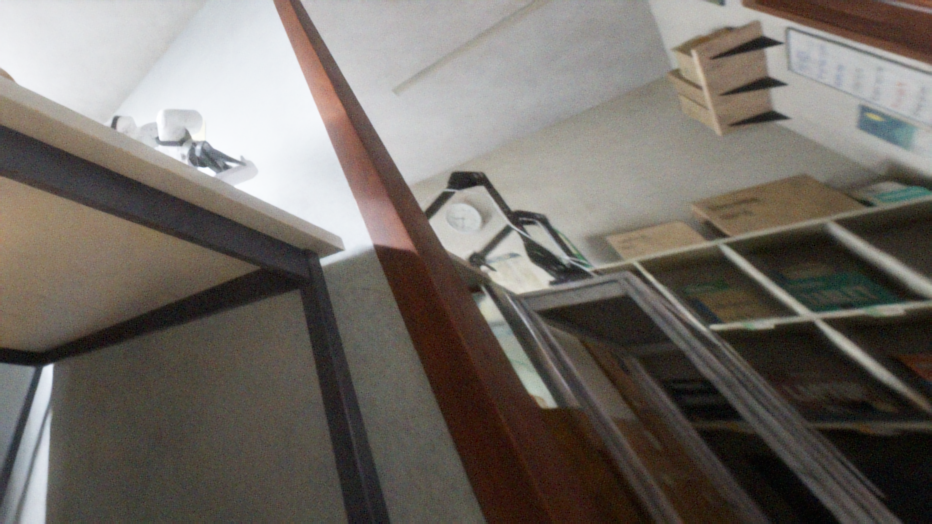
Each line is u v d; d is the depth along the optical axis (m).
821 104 1.717
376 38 2.406
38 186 0.343
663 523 0.722
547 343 0.977
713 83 1.894
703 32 1.981
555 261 1.153
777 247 1.844
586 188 2.614
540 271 2.599
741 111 2.040
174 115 0.807
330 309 0.488
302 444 0.481
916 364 1.462
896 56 1.277
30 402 1.230
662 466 1.069
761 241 1.799
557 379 0.996
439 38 2.390
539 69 2.558
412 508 0.363
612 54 2.444
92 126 0.367
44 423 1.177
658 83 2.573
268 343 0.606
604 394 1.214
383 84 2.710
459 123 3.009
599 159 2.633
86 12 2.325
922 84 1.271
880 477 1.358
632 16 2.228
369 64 2.572
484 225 3.025
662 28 2.253
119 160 0.389
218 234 0.448
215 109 1.288
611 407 1.169
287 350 0.570
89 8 2.302
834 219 1.616
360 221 0.575
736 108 2.023
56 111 0.348
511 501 0.308
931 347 1.487
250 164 0.647
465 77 2.634
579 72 2.568
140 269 0.641
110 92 2.862
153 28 2.400
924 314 1.454
